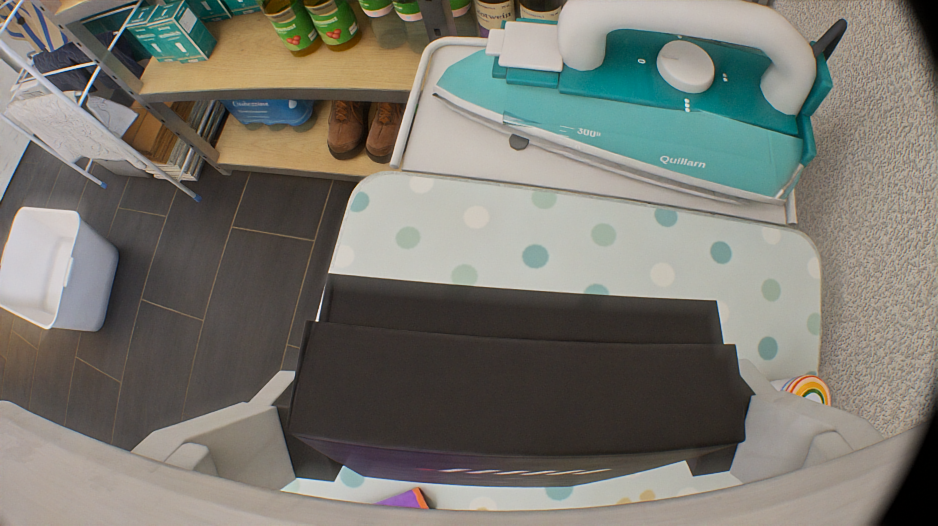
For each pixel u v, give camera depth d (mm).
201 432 69
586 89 285
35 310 1434
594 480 101
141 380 1313
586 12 244
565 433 55
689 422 55
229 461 72
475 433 55
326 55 928
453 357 60
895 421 174
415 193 352
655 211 312
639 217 313
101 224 1574
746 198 301
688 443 53
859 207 273
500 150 369
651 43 288
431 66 410
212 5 1001
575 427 55
